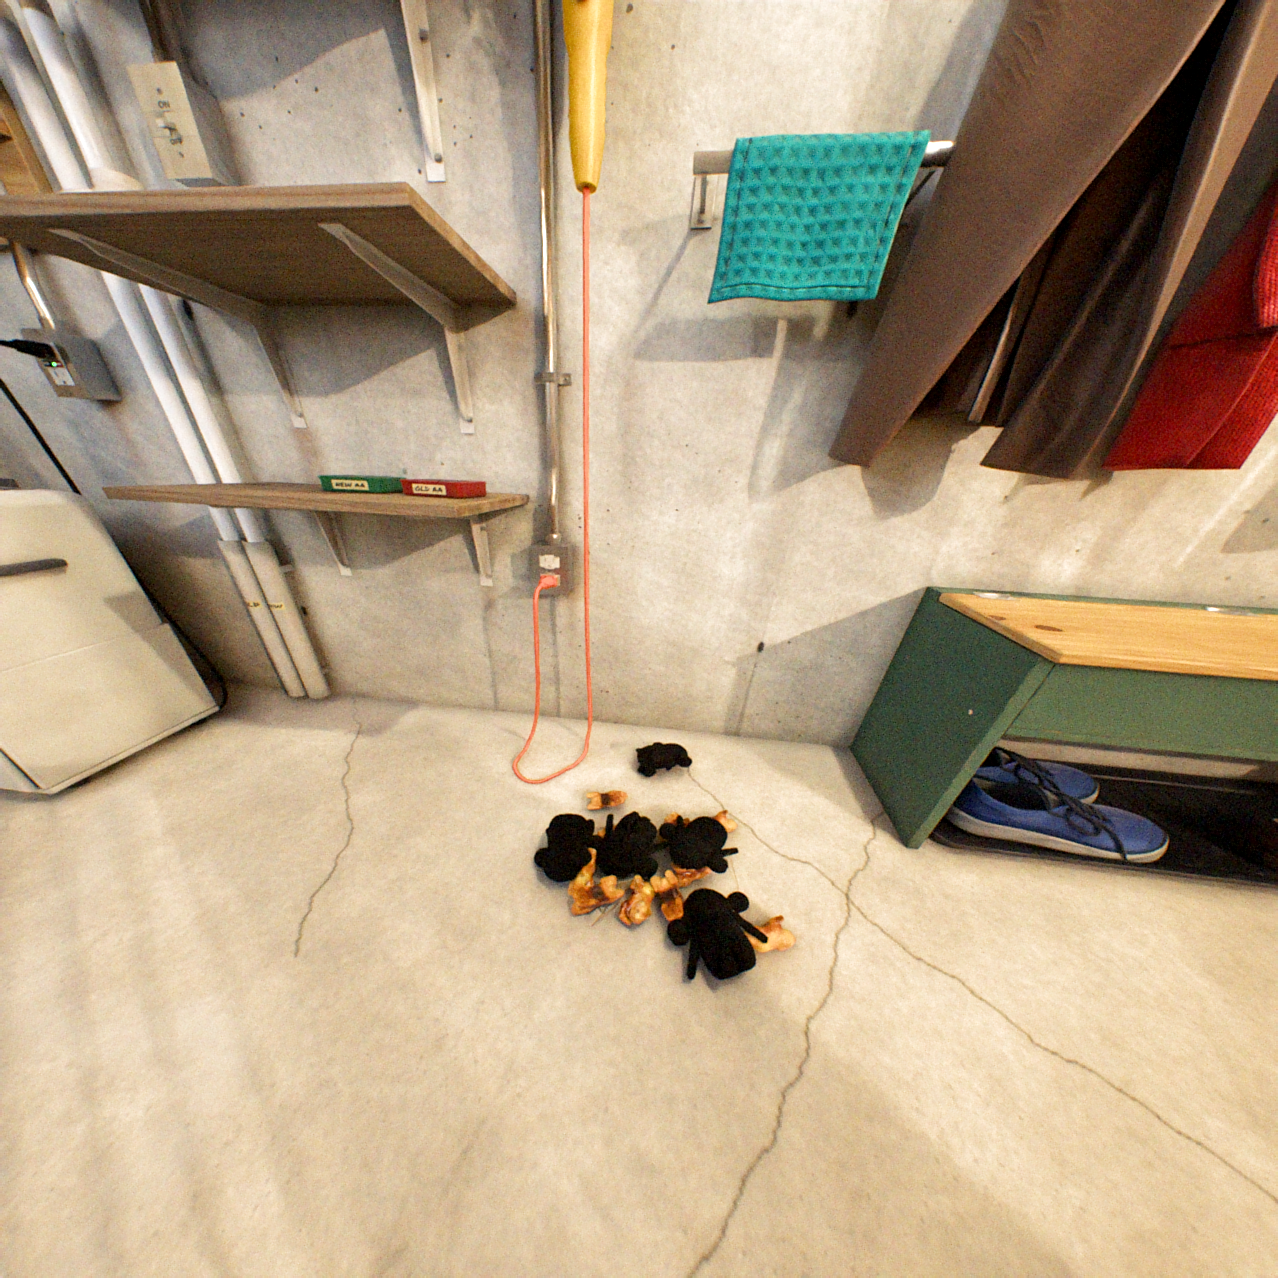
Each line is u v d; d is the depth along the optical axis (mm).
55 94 514
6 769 610
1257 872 622
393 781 739
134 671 729
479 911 531
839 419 581
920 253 426
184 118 477
